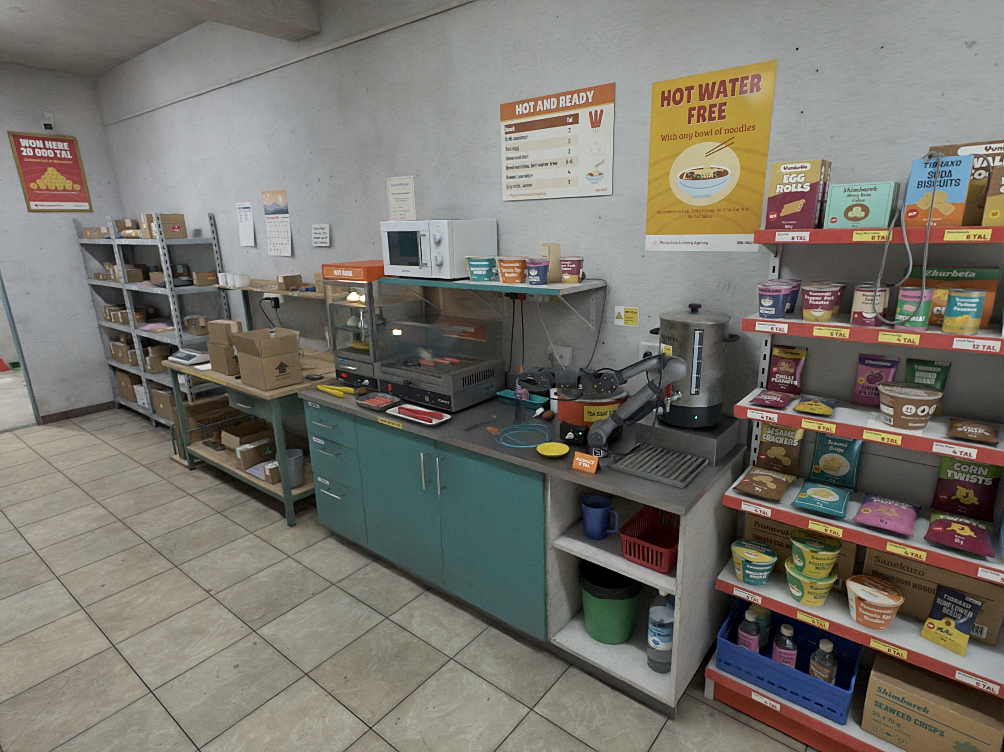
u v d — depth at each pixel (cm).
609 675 210.8
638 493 175.2
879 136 166.7
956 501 167.6
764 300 169.7
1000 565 146.2
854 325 156.9
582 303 243.0
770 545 194.4
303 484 338.8
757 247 194.0
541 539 208.5
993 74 149.4
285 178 360.3
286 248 376.9
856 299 155.7
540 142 237.3
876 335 151.7
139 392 514.9
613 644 216.1
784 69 177.7
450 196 276.4
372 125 299.4
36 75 478.3
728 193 195.9
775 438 196.0
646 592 246.0
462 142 264.1
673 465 190.1
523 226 253.2
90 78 505.9
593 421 208.0
